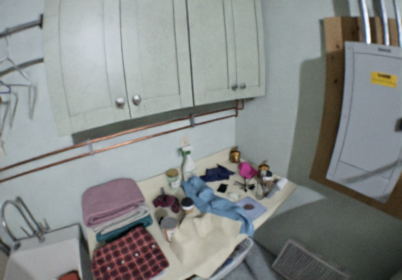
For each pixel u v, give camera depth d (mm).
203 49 657
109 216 602
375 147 416
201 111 1115
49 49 332
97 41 422
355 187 515
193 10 563
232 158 1280
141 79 552
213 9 618
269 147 1101
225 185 1019
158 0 481
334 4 443
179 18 545
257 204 816
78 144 692
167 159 1065
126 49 481
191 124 1070
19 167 532
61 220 724
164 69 590
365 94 417
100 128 773
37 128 569
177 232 625
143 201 701
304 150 866
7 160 480
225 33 692
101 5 381
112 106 514
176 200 891
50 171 650
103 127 782
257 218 739
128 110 550
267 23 815
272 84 947
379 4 235
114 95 507
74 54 393
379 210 462
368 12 319
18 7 308
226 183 1050
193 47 620
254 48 831
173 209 828
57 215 705
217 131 1251
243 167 1160
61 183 699
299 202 954
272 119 1023
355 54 402
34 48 454
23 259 440
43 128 590
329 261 725
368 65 369
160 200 855
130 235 599
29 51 442
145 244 568
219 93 764
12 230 505
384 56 295
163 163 1055
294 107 861
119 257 501
